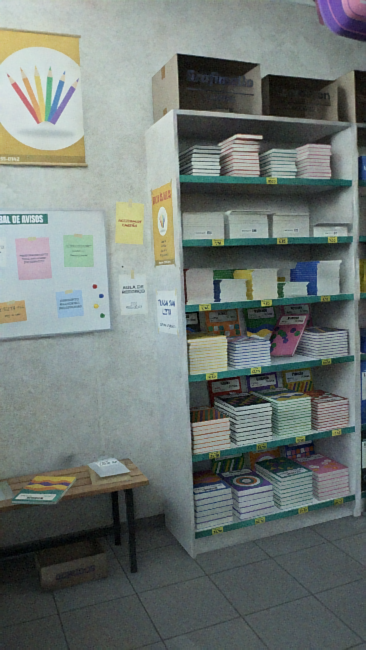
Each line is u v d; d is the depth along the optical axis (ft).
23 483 8.331
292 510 9.336
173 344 8.713
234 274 9.317
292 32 10.037
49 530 9.135
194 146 8.169
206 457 8.634
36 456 8.953
